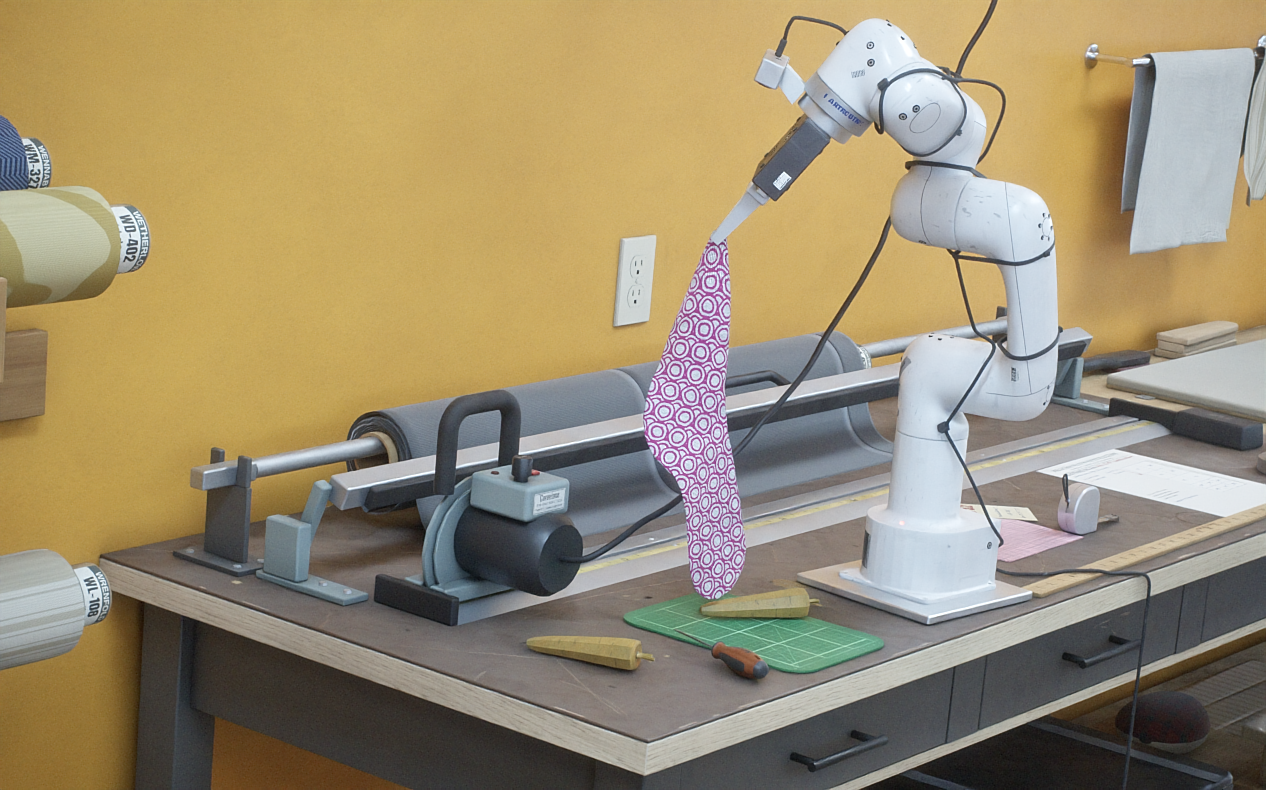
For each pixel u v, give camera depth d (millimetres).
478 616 3070
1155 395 4631
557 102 3637
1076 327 4333
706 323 3030
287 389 3359
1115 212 4833
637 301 3840
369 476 3136
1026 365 3150
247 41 3197
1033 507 3746
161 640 3193
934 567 3246
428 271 3510
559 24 3609
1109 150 4774
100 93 3046
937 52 4304
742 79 3934
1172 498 3856
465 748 2963
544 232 3669
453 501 3076
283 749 3479
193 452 3260
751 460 3805
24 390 3021
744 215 3001
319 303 3372
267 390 3333
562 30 3616
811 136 2935
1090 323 4843
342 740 3068
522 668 2918
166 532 3252
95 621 2731
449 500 3071
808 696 2948
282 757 3480
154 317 3171
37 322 3042
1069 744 4291
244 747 3424
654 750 2752
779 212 4067
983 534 3280
